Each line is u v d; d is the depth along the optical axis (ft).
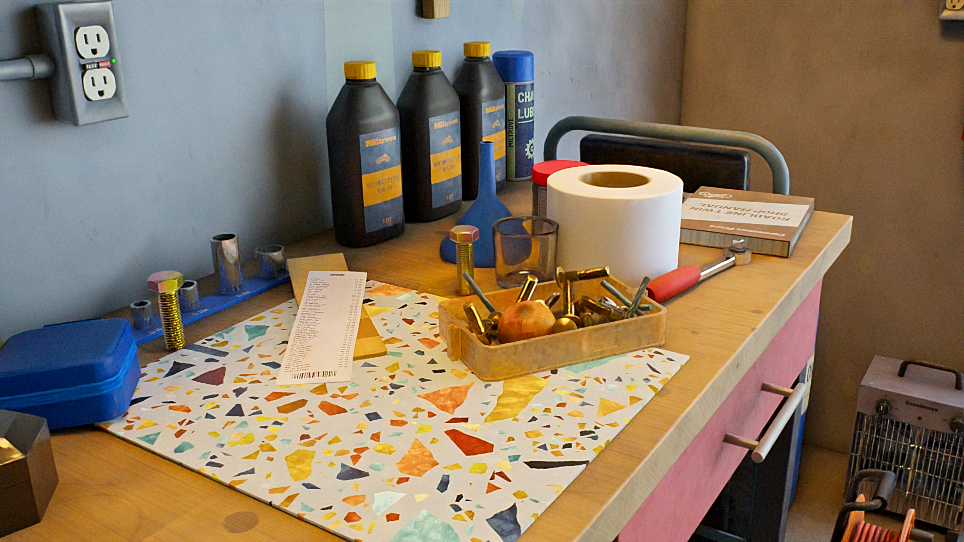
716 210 3.814
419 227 3.881
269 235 3.612
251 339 2.760
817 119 6.755
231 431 2.231
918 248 6.634
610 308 2.723
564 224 3.151
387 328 2.826
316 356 2.604
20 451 1.840
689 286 3.092
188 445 2.170
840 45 6.503
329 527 1.854
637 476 2.073
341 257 3.310
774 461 4.286
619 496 1.992
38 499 1.897
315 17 3.609
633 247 3.083
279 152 3.576
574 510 1.916
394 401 2.369
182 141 3.163
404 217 3.795
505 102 4.480
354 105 3.446
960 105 6.187
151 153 3.062
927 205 6.507
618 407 2.321
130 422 2.280
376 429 2.231
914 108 6.357
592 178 3.359
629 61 6.299
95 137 2.869
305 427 2.245
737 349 2.669
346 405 2.351
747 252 3.375
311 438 2.194
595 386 2.433
